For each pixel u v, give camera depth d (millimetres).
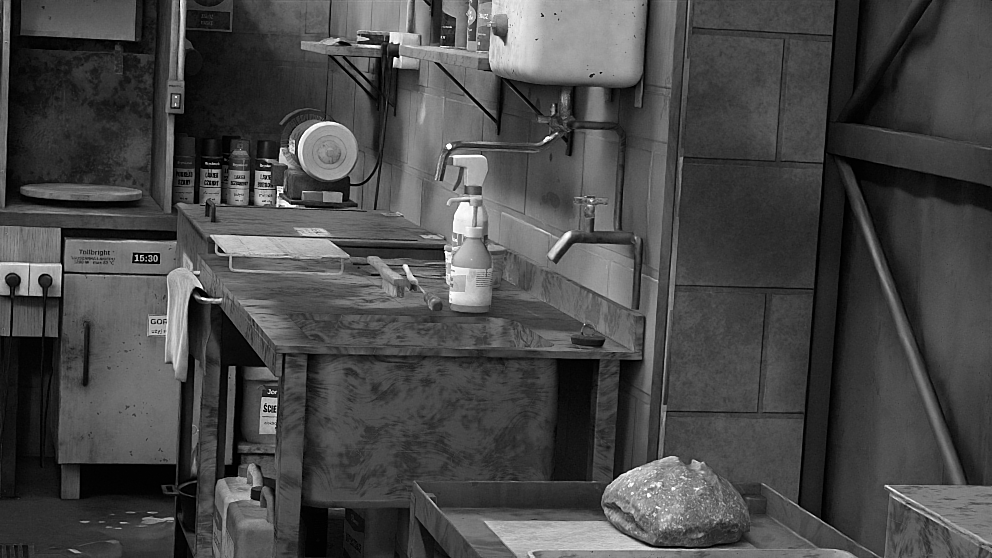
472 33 4319
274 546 3556
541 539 2639
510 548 2586
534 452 3621
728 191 3502
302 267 4496
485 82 4765
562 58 3582
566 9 3573
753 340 3545
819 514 3633
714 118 3481
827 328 3593
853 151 3446
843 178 3504
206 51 6711
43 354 6062
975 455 3118
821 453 3619
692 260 3504
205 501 4661
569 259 4079
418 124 5443
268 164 6533
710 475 2675
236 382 6865
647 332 3606
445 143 5136
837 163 3527
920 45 3322
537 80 3591
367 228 5008
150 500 6260
